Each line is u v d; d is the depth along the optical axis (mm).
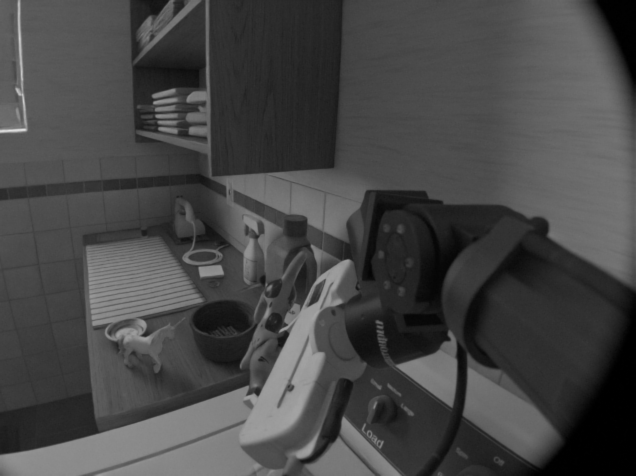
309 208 876
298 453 203
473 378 393
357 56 680
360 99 687
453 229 155
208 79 603
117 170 1501
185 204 1406
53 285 1469
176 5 848
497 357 111
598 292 75
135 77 1419
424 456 383
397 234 178
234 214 1332
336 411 211
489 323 117
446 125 526
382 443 436
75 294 1524
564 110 374
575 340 82
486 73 458
